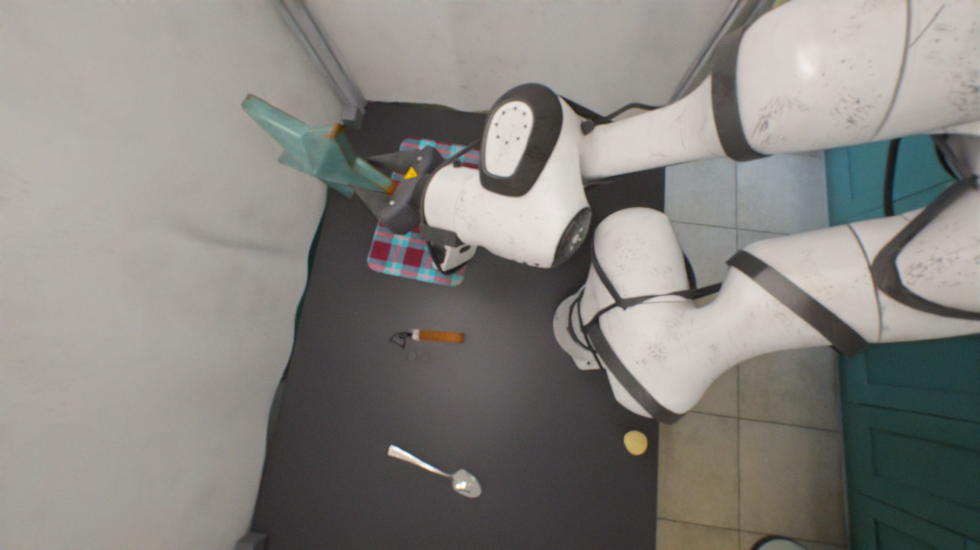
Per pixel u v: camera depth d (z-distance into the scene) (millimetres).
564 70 726
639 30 612
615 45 646
